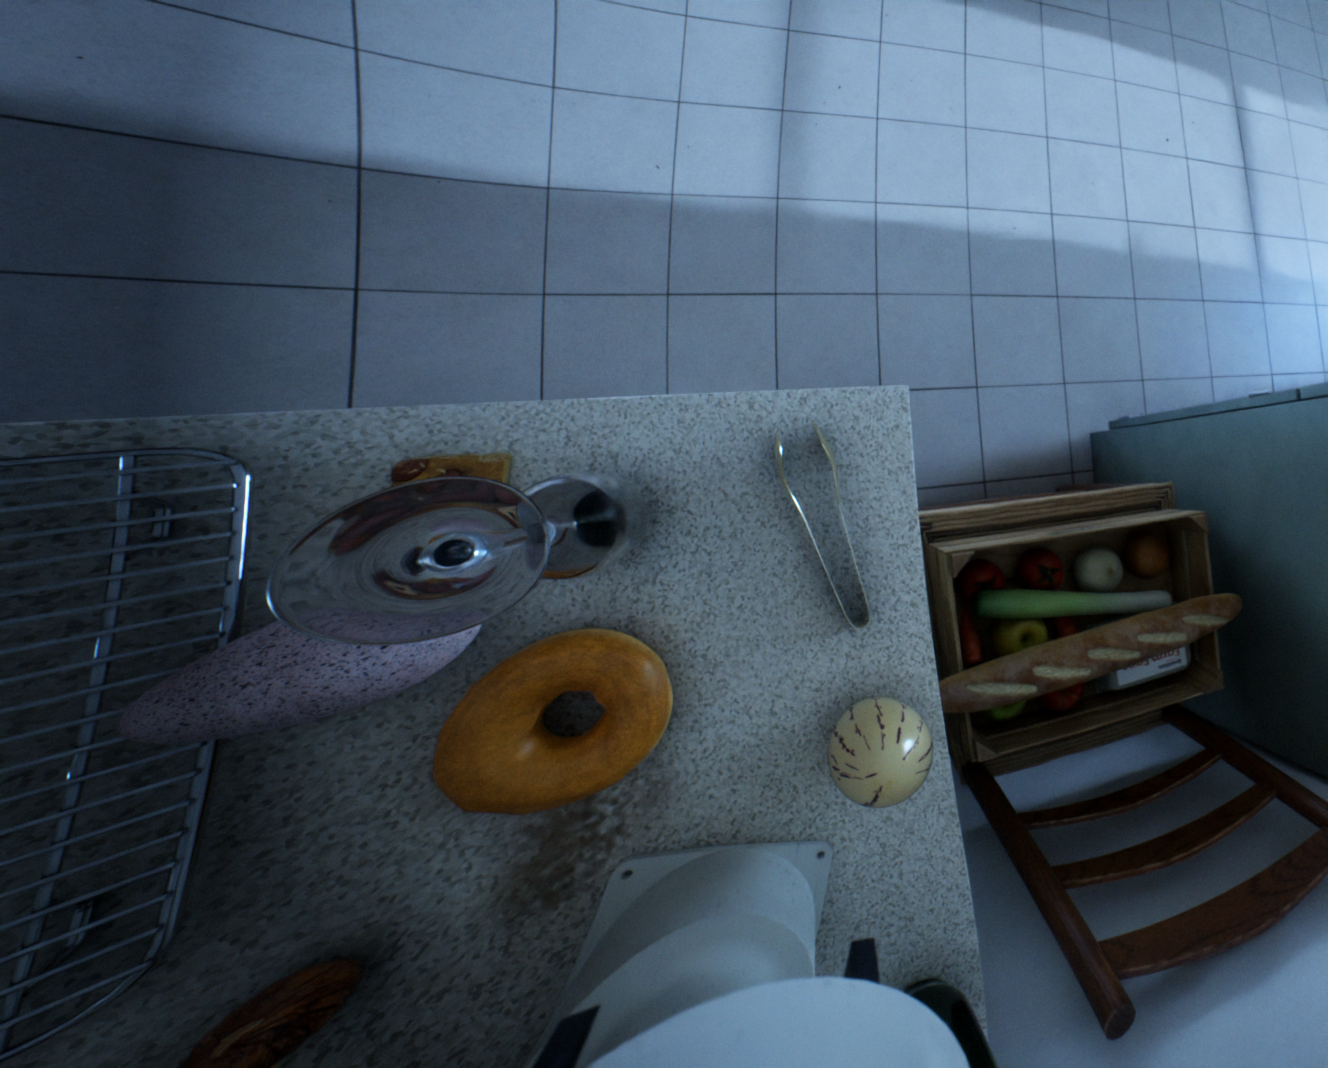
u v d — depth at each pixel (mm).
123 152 814
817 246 1248
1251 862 717
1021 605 832
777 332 1188
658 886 353
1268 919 570
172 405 796
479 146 959
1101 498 1016
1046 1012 518
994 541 831
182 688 267
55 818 275
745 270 1168
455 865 325
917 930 435
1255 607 1014
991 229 1453
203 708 266
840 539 458
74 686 288
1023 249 1487
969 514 906
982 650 873
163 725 265
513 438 357
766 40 1228
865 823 431
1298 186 1984
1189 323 1699
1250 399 1015
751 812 394
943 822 460
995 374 1414
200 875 295
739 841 388
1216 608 909
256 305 832
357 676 283
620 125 1068
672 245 1099
